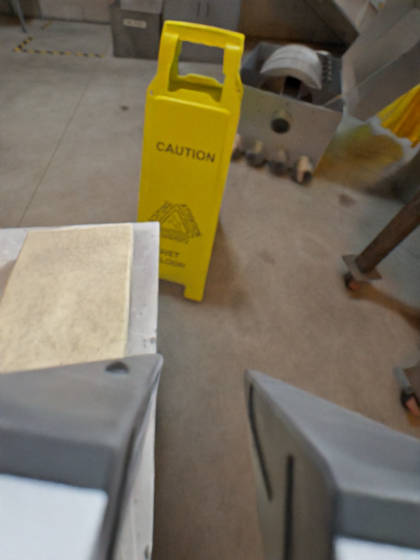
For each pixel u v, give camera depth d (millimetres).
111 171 1456
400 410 825
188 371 834
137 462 52
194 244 861
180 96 659
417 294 1127
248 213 1349
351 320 1012
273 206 1407
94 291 253
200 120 670
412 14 1655
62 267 266
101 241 293
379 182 1671
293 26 3837
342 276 1147
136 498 186
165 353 862
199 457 700
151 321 271
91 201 1286
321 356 910
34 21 3212
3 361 206
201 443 719
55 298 244
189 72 2618
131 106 1998
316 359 901
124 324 236
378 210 1481
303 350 917
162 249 895
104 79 2279
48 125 1697
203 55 2797
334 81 1903
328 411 52
